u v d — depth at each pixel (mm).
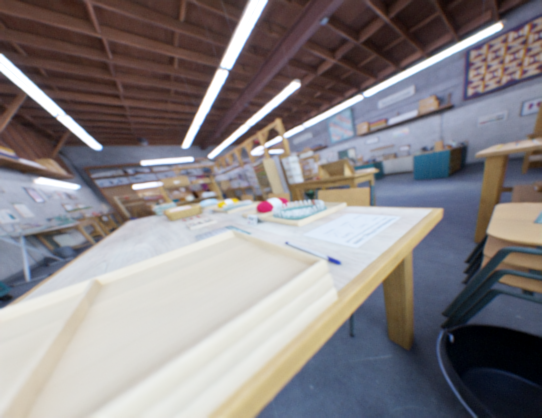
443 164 3805
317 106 7400
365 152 7603
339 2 2565
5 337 173
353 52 4366
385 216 435
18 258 2488
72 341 150
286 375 142
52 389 111
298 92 5949
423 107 5344
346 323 753
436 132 5627
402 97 5782
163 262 299
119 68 3717
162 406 95
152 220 1367
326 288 180
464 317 521
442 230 1440
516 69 4046
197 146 9816
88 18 2663
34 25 2643
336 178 2192
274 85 5292
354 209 560
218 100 5655
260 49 3752
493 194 1011
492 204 1034
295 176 3671
